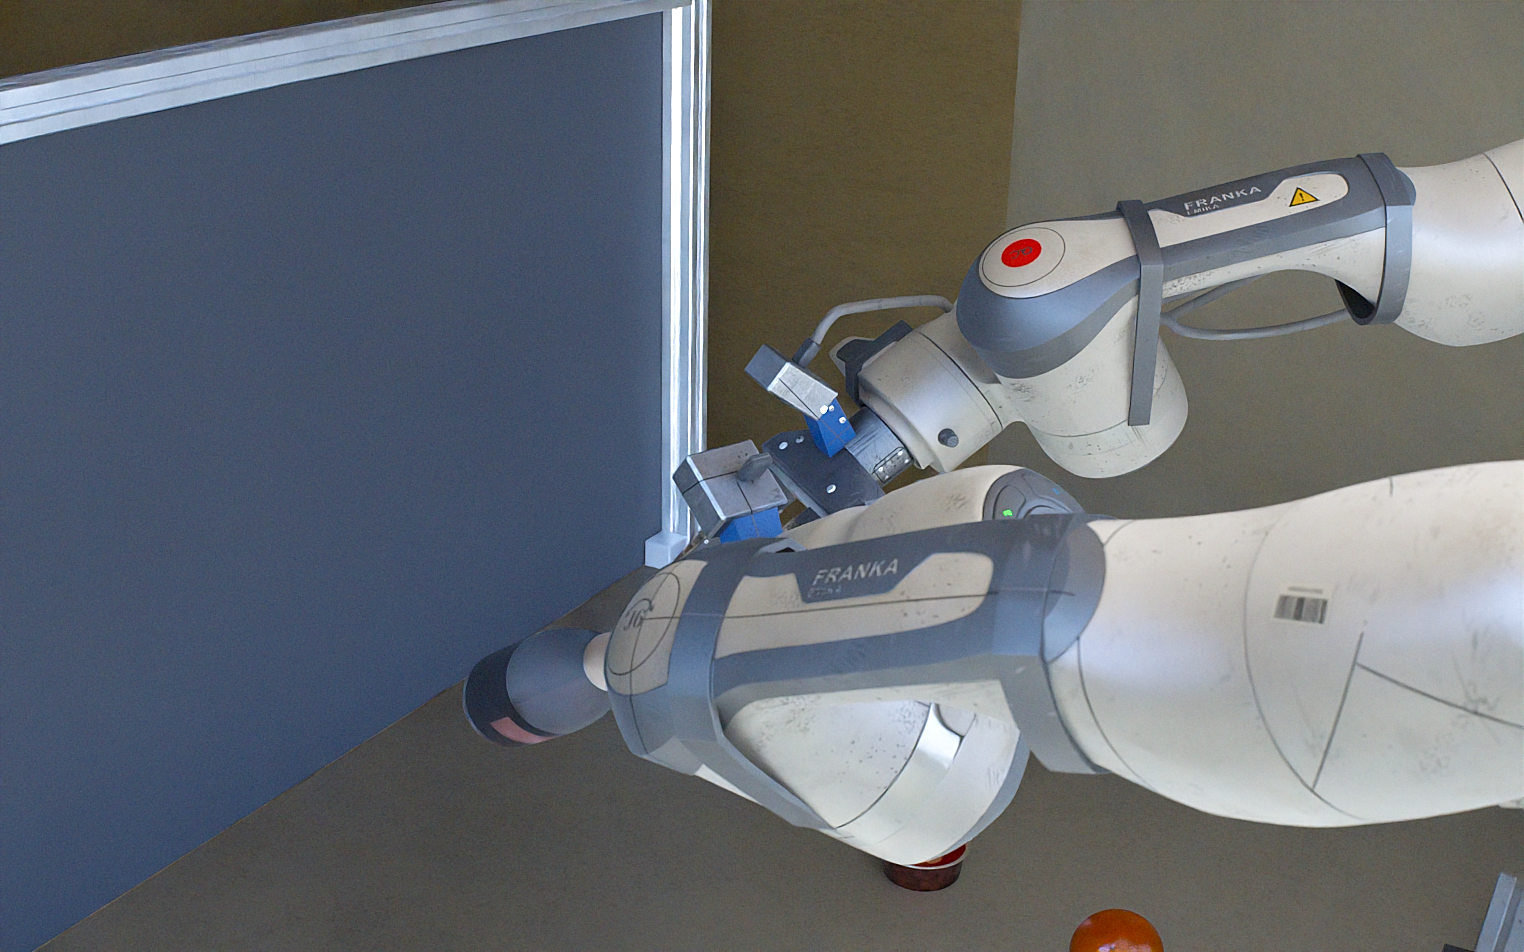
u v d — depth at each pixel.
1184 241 0.954
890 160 1.960
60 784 1.413
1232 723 0.521
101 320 1.347
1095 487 1.967
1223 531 0.552
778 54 1.986
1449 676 0.462
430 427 1.738
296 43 1.404
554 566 1.990
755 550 0.691
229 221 1.441
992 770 0.723
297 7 1.586
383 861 1.567
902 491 0.779
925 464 1.111
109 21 1.410
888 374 1.092
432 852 1.583
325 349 1.580
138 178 1.346
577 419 1.962
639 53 1.901
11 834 1.377
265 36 1.406
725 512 0.886
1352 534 0.498
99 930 1.455
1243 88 1.725
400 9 1.554
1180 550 0.553
